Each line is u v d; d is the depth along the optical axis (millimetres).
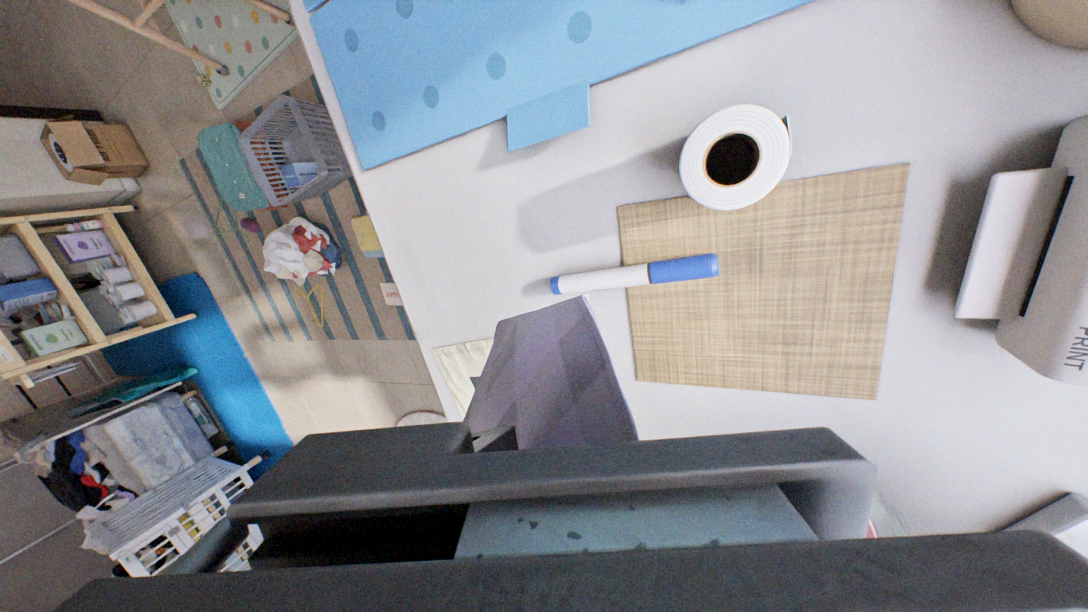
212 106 1625
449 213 356
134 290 2372
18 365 1922
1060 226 171
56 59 2076
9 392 3869
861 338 244
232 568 2793
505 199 323
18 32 2150
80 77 2035
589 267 313
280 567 53
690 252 270
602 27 236
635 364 328
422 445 58
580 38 244
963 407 235
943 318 223
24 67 2292
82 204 2250
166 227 2283
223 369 2757
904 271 222
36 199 1946
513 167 308
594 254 306
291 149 1483
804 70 207
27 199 1910
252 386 2637
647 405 341
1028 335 186
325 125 1254
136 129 1987
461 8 270
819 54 202
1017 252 184
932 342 230
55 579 4026
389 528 54
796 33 203
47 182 1924
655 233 276
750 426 304
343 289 1714
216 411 3214
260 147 1459
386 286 1565
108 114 2057
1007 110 181
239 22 1362
